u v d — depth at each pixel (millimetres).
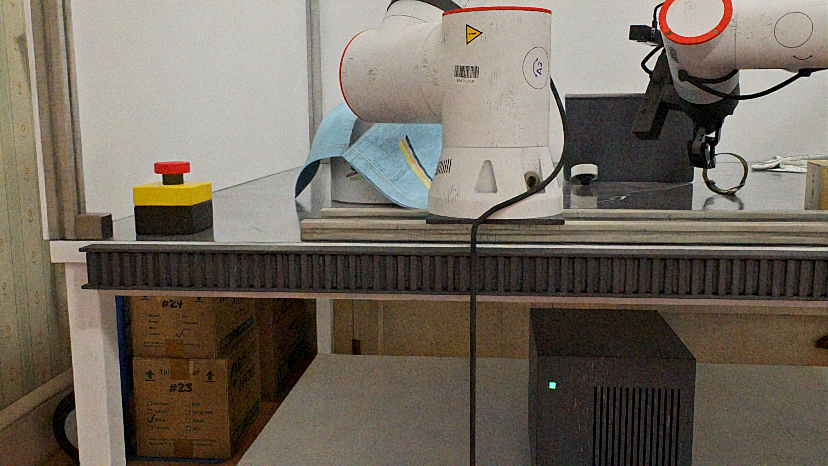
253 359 2251
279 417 1707
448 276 802
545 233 831
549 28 836
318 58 2047
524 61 812
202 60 1322
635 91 2007
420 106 893
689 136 1470
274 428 1648
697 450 1528
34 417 1983
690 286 781
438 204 849
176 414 2022
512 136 820
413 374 1976
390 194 1113
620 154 1491
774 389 1855
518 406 1758
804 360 2275
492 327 2344
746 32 885
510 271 795
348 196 1194
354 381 1928
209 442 2029
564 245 816
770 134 1990
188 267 830
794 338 2268
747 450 1527
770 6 880
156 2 1143
